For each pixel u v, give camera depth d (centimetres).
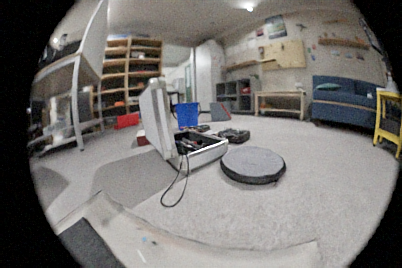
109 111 179.0
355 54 53.0
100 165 39.0
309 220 14.7
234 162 41.8
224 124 133.9
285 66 172.1
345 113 68.3
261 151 48.9
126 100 185.2
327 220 11.9
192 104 107.6
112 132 125.0
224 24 215.2
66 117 93.9
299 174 32.2
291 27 132.7
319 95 90.1
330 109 83.2
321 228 11.0
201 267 9.8
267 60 190.5
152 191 29.1
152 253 10.9
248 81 234.2
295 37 136.9
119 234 12.2
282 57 170.4
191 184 33.7
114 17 90.3
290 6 102.7
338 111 75.4
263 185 30.7
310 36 113.1
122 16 101.3
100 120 120.2
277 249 11.2
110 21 94.1
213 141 60.5
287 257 8.8
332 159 34.8
